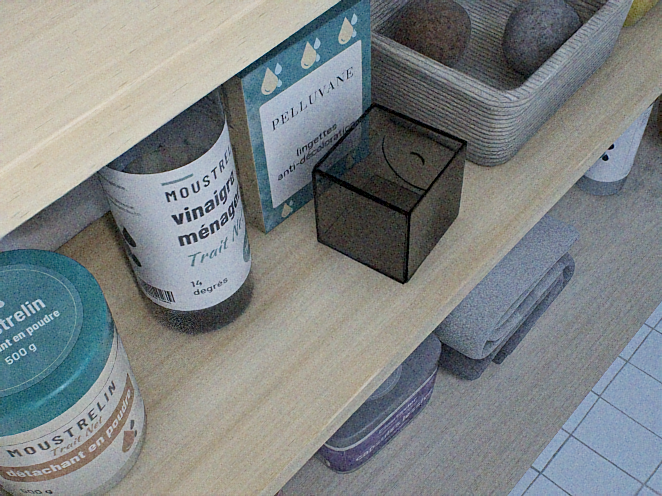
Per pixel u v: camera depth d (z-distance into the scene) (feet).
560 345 3.358
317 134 1.983
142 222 1.574
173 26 0.880
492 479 3.023
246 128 1.790
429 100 2.114
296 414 1.758
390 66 2.123
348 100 1.999
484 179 2.152
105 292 1.972
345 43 1.865
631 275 3.558
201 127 1.712
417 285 1.953
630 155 3.637
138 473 1.689
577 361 3.310
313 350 1.853
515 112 1.995
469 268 1.978
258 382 1.808
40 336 1.410
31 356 1.386
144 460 1.706
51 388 1.346
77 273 1.489
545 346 3.358
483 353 3.102
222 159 1.555
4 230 0.795
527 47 2.209
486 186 2.137
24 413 1.329
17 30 0.885
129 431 1.617
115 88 0.822
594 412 3.168
